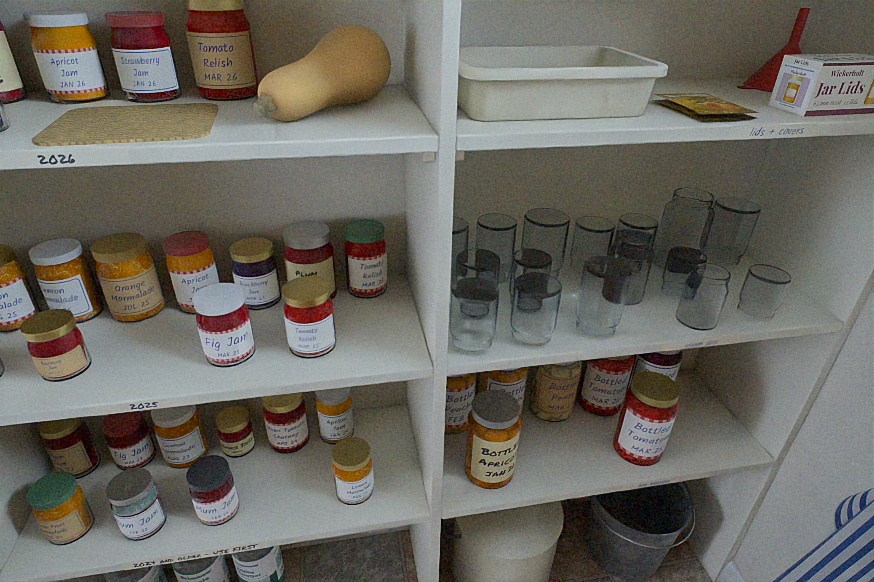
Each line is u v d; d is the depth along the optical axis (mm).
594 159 1026
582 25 896
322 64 673
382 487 1058
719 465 1120
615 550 1324
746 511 1233
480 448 1005
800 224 1025
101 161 583
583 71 670
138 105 720
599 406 1217
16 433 976
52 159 573
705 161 1075
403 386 1230
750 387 1188
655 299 1001
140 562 924
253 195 938
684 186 1096
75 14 694
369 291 972
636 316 953
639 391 1047
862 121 742
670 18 917
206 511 953
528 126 682
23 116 676
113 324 902
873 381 932
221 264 993
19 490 971
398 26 844
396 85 878
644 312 964
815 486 1068
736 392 1233
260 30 811
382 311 950
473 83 672
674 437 1183
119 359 826
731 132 711
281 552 1418
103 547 941
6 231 891
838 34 918
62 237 913
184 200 920
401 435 1173
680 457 1136
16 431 977
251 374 803
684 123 710
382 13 830
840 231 945
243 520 991
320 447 1140
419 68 733
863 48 878
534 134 661
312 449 1135
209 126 641
